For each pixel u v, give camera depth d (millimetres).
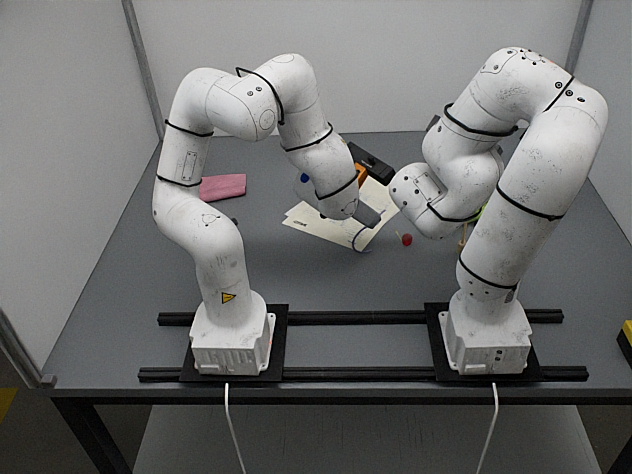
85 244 1139
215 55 1447
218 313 866
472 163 697
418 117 1549
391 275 1116
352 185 879
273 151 1527
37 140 968
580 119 571
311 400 954
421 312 1007
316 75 1476
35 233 957
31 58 953
